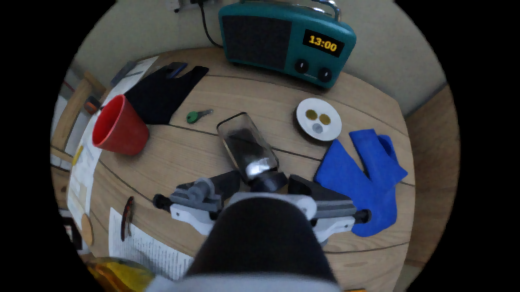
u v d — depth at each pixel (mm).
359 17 144
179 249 156
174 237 163
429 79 134
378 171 191
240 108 240
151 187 190
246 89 257
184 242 161
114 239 143
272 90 256
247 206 55
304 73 227
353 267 136
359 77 310
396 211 157
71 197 152
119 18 154
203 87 263
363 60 250
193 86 264
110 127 169
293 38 168
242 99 248
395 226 152
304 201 68
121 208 171
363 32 176
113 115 169
